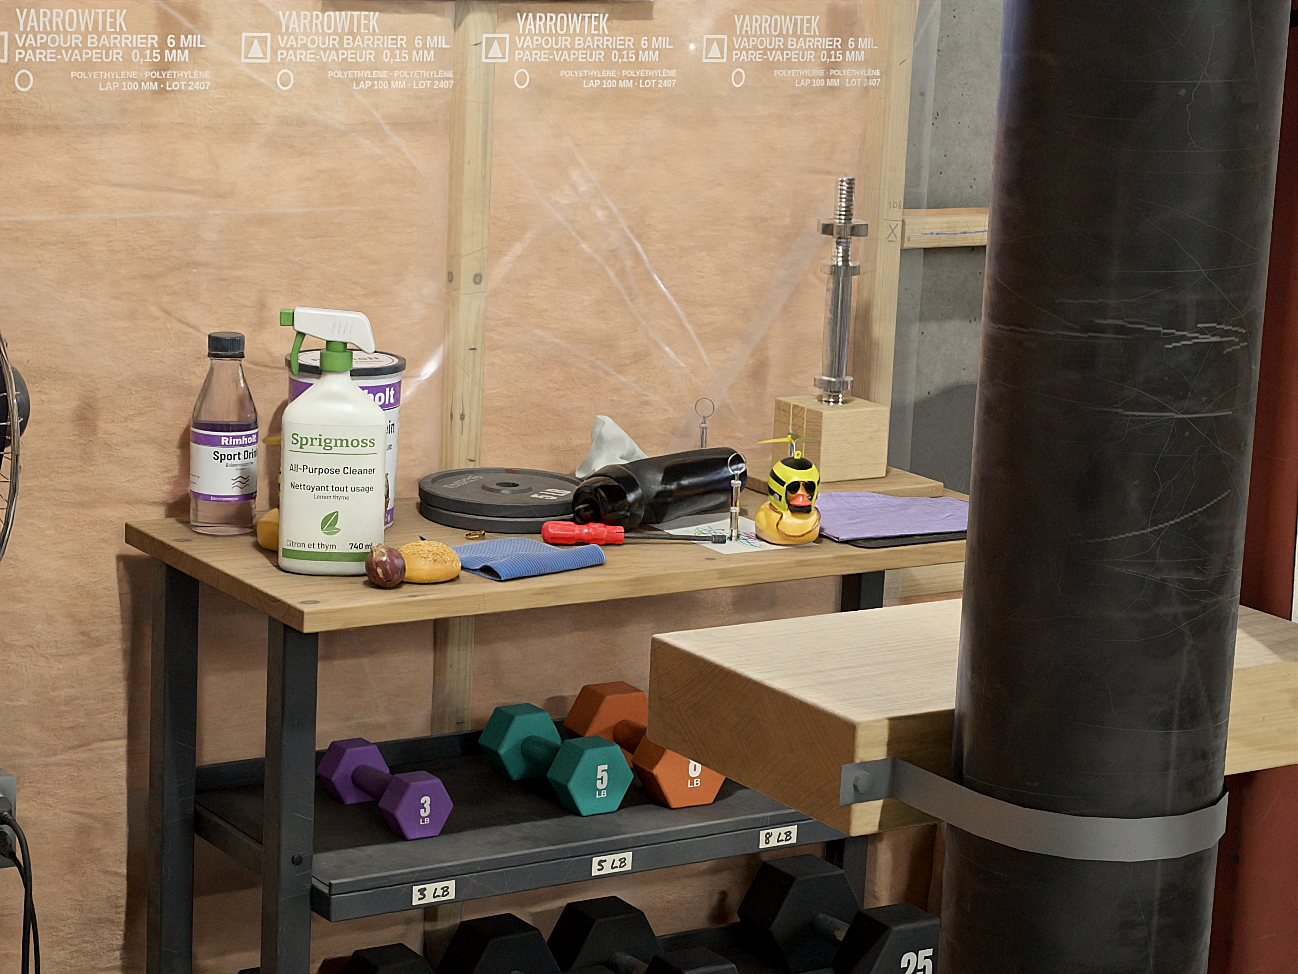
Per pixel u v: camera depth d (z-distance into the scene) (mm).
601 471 3540
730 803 3639
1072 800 1009
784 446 3858
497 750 3662
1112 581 993
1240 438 1003
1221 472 998
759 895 3972
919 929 3790
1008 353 1001
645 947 3826
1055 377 988
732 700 1115
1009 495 1005
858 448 3826
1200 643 1007
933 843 4179
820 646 1150
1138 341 978
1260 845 1254
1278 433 1224
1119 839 1009
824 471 3805
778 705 1092
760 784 1105
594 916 3791
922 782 1052
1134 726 1003
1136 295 975
